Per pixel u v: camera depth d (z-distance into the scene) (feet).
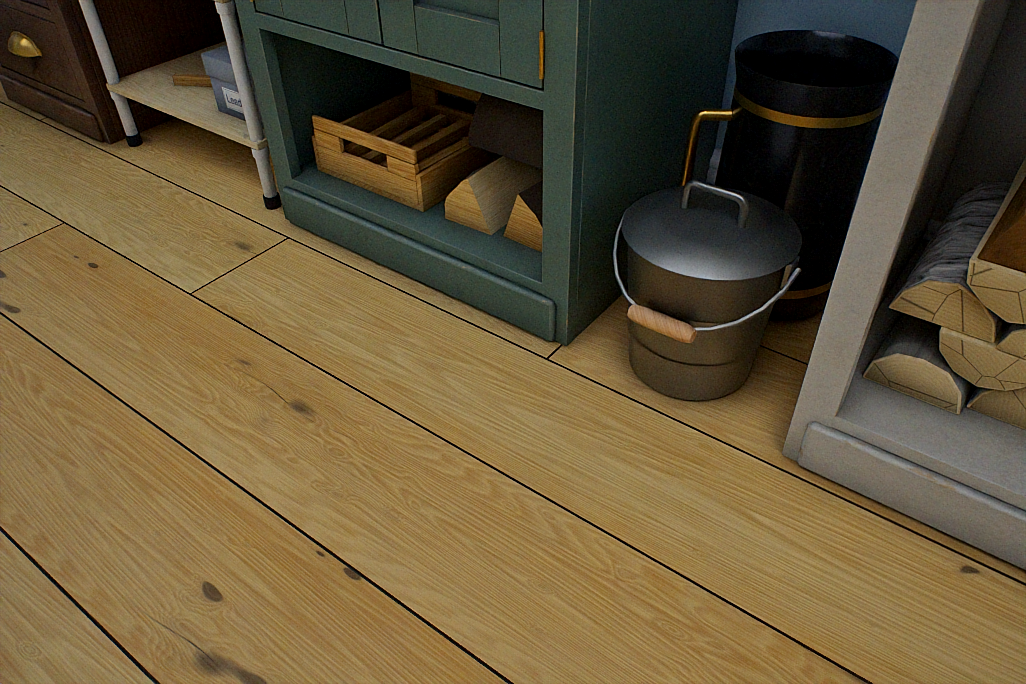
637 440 3.055
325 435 3.104
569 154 2.904
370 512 2.811
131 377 3.387
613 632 2.441
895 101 2.078
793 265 2.817
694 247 2.808
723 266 2.752
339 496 2.869
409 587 2.575
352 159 3.959
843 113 2.974
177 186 4.683
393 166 3.792
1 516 2.828
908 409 2.753
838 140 3.042
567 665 2.361
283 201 4.284
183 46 5.270
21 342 3.584
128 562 2.669
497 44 2.845
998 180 3.288
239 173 4.793
